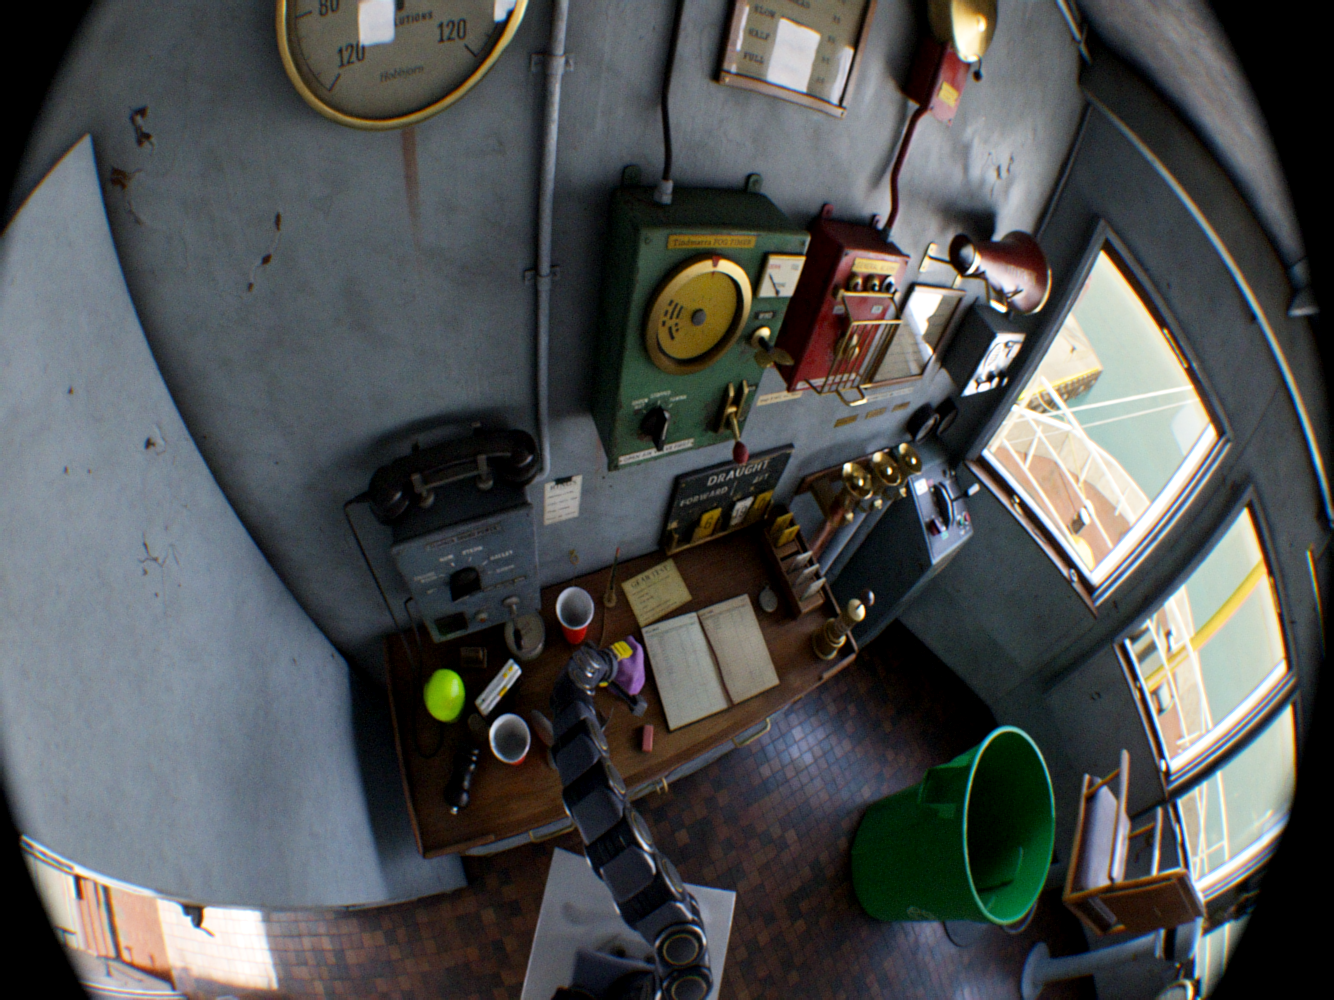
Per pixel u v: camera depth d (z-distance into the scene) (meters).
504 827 0.789
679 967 0.363
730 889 1.509
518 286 0.540
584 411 0.746
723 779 1.747
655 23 0.367
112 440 0.197
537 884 1.413
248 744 0.390
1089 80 0.463
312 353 0.447
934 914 1.084
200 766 0.269
